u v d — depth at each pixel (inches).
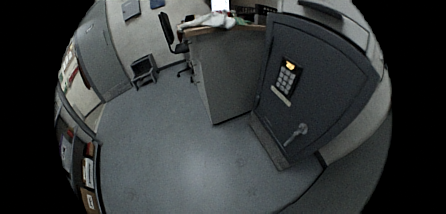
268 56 16.11
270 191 21.88
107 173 20.45
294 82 12.80
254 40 18.30
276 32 11.80
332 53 5.79
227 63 20.47
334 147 18.23
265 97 21.62
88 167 12.26
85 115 40.53
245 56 20.69
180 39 19.46
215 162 28.37
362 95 3.56
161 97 46.97
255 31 16.70
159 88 52.02
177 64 69.80
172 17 43.14
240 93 28.92
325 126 9.72
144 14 31.74
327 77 7.75
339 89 6.60
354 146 10.89
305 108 12.66
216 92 25.19
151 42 49.03
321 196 9.98
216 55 18.23
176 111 40.82
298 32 8.57
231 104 30.83
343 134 15.01
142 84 57.54
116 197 15.34
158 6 32.47
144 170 25.37
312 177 21.61
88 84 30.44
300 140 15.07
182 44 45.30
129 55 45.92
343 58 4.68
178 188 23.16
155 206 18.29
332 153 18.91
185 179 25.03
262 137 29.28
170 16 41.98
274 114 20.53
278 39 12.23
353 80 4.38
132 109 43.14
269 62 16.48
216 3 34.19
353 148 11.16
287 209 14.36
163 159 28.50
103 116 41.29
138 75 49.33
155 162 27.61
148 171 25.37
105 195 13.00
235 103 31.25
